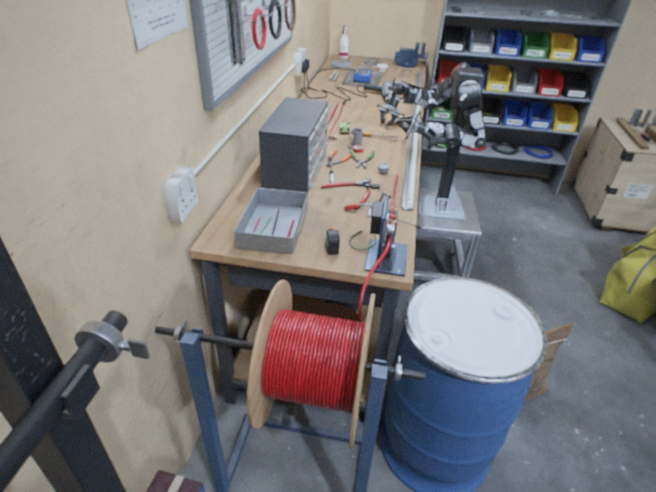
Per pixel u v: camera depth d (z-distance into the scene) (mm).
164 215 1389
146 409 1448
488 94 3605
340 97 2794
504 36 3311
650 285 2437
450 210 2568
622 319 2589
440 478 1672
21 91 814
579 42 3118
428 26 3439
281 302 1252
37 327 348
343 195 1847
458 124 2279
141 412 1418
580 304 2679
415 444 1625
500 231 3271
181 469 1808
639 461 1914
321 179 1951
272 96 2320
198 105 1512
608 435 2006
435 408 1463
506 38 3316
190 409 1814
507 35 3304
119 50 1069
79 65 947
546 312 2616
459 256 2791
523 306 1568
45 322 953
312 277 1530
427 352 1390
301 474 1829
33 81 837
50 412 344
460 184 3819
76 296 1039
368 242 1592
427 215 2524
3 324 316
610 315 2612
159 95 1267
